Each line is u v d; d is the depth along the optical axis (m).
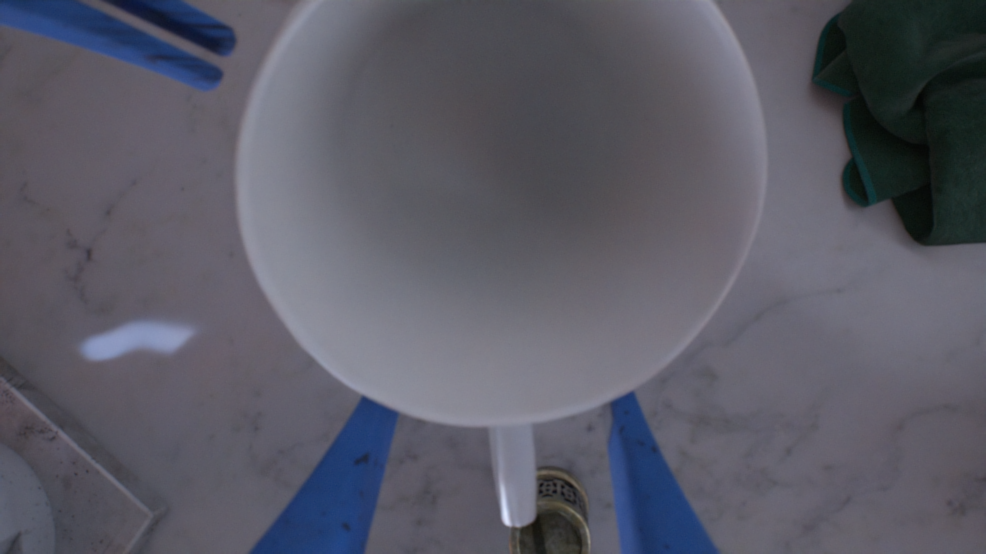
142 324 0.393
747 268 0.344
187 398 0.385
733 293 0.344
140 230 0.398
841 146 0.342
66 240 0.405
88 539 0.370
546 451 0.353
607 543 0.344
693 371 0.344
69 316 0.401
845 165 0.341
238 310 0.385
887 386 0.330
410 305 0.135
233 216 0.390
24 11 0.090
